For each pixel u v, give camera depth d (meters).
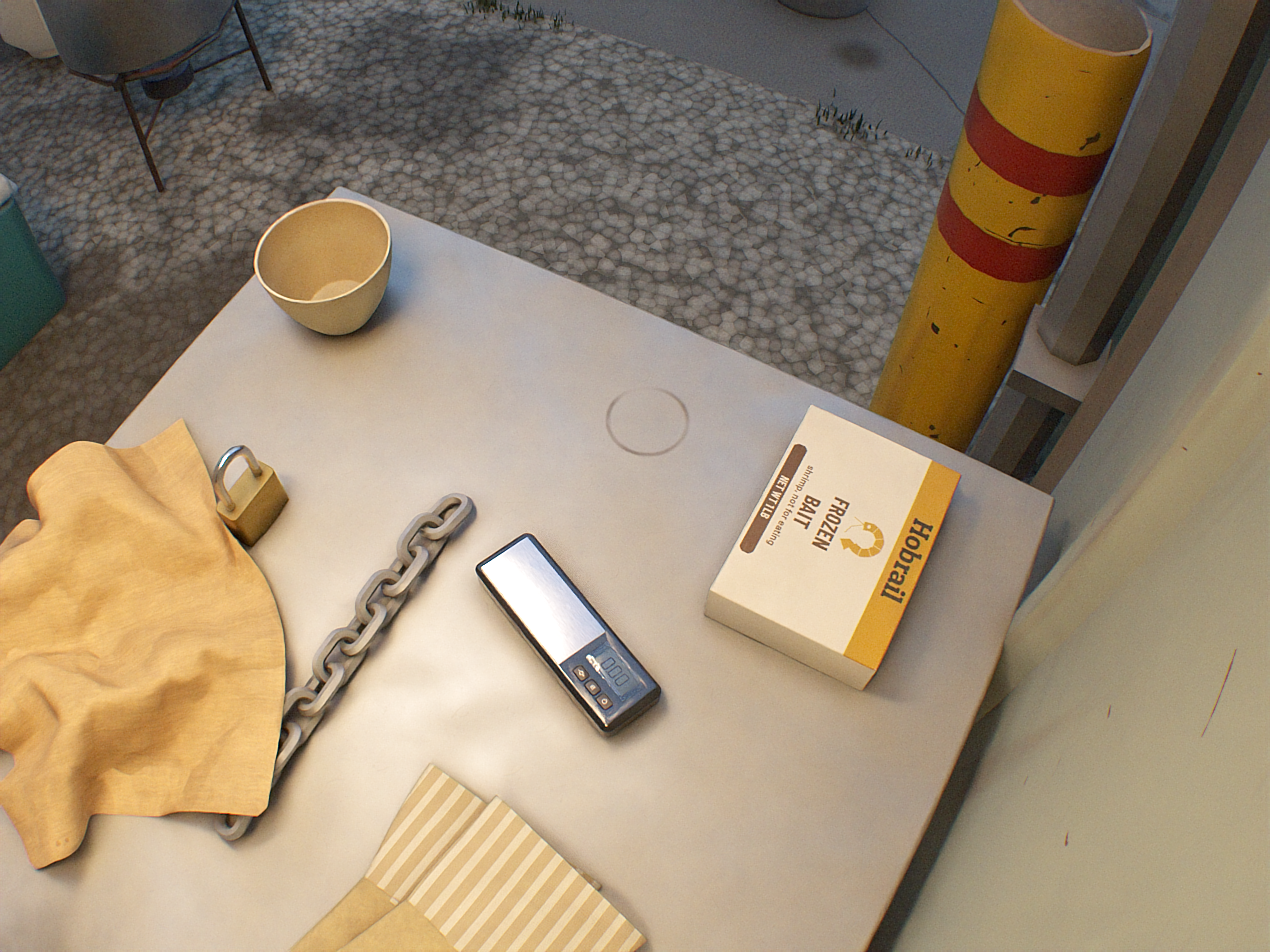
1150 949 0.230
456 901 0.520
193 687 0.591
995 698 0.638
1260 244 0.430
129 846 0.559
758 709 0.597
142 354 1.828
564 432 0.707
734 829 0.558
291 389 0.736
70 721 0.546
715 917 0.531
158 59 1.797
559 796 0.574
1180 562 0.386
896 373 1.143
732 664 0.614
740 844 0.553
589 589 0.645
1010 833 0.443
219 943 0.527
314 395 0.733
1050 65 0.714
